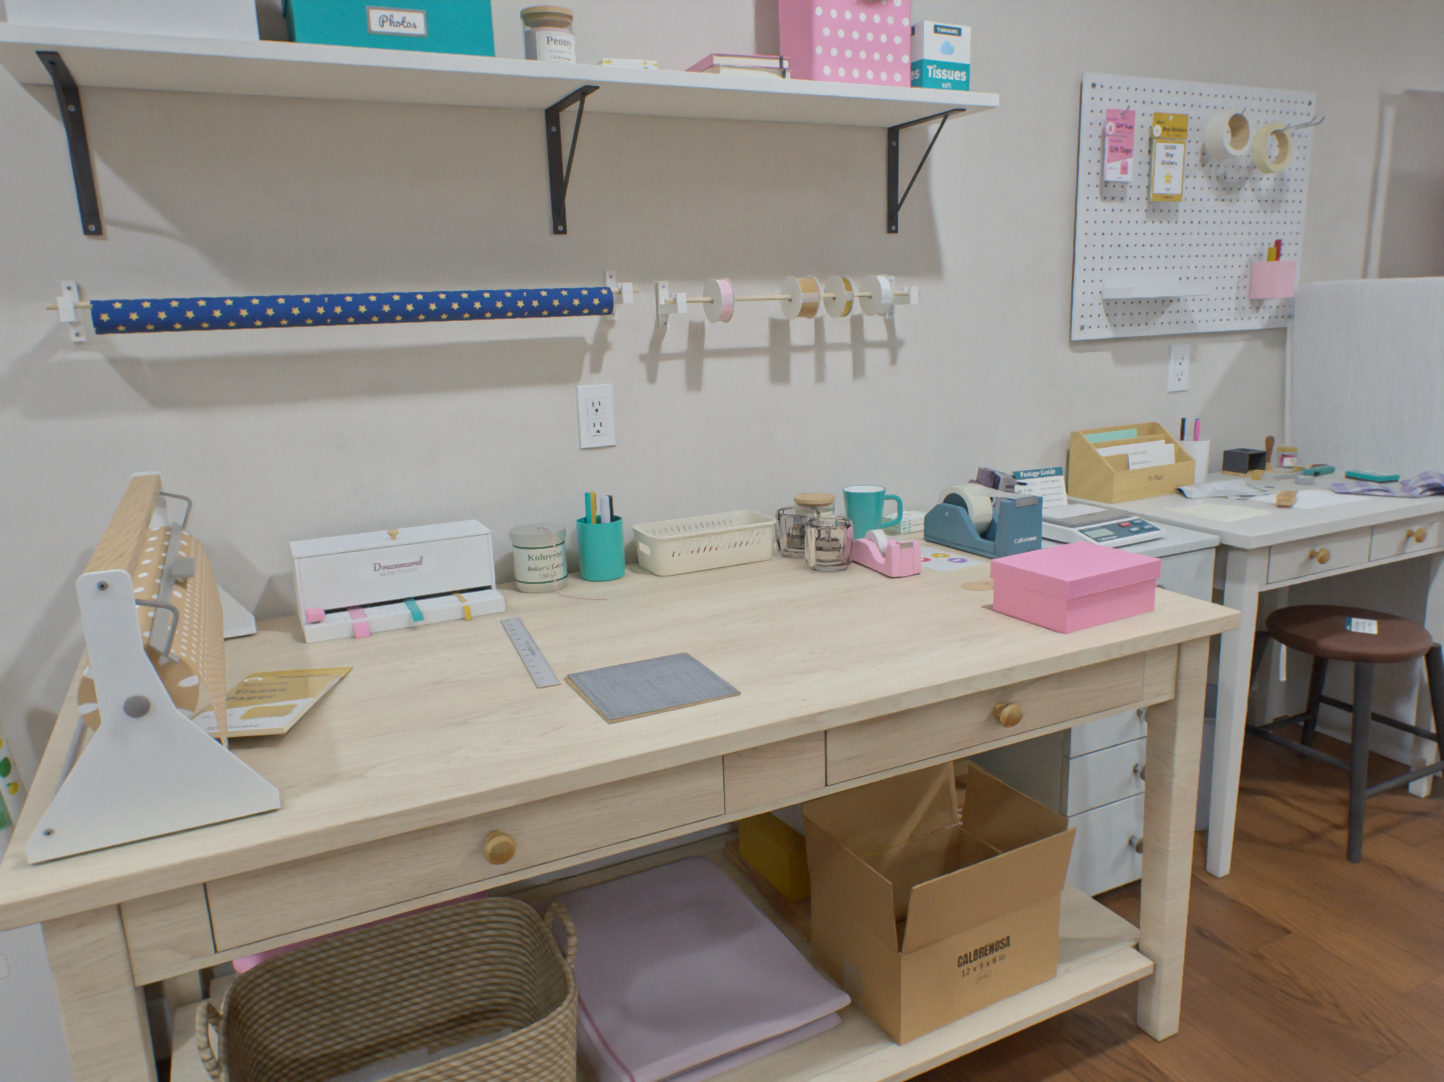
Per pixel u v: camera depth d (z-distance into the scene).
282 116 1.534
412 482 1.723
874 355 2.085
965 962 1.510
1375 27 2.559
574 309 1.692
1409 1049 1.642
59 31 1.205
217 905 0.969
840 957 1.596
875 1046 1.480
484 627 1.559
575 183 1.748
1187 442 2.417
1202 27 2.306
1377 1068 1.605
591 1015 1.531
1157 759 1.585
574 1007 1.280
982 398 2.231
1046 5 2.107
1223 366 2.551
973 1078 1.612
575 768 1.075
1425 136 2.727
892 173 2.015
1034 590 1.472
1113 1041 1.682
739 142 1.866
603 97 1.614
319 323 1.531
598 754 1.104
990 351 2.216
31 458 1.476
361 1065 1.447
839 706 1.216
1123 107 2.220
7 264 1.420
